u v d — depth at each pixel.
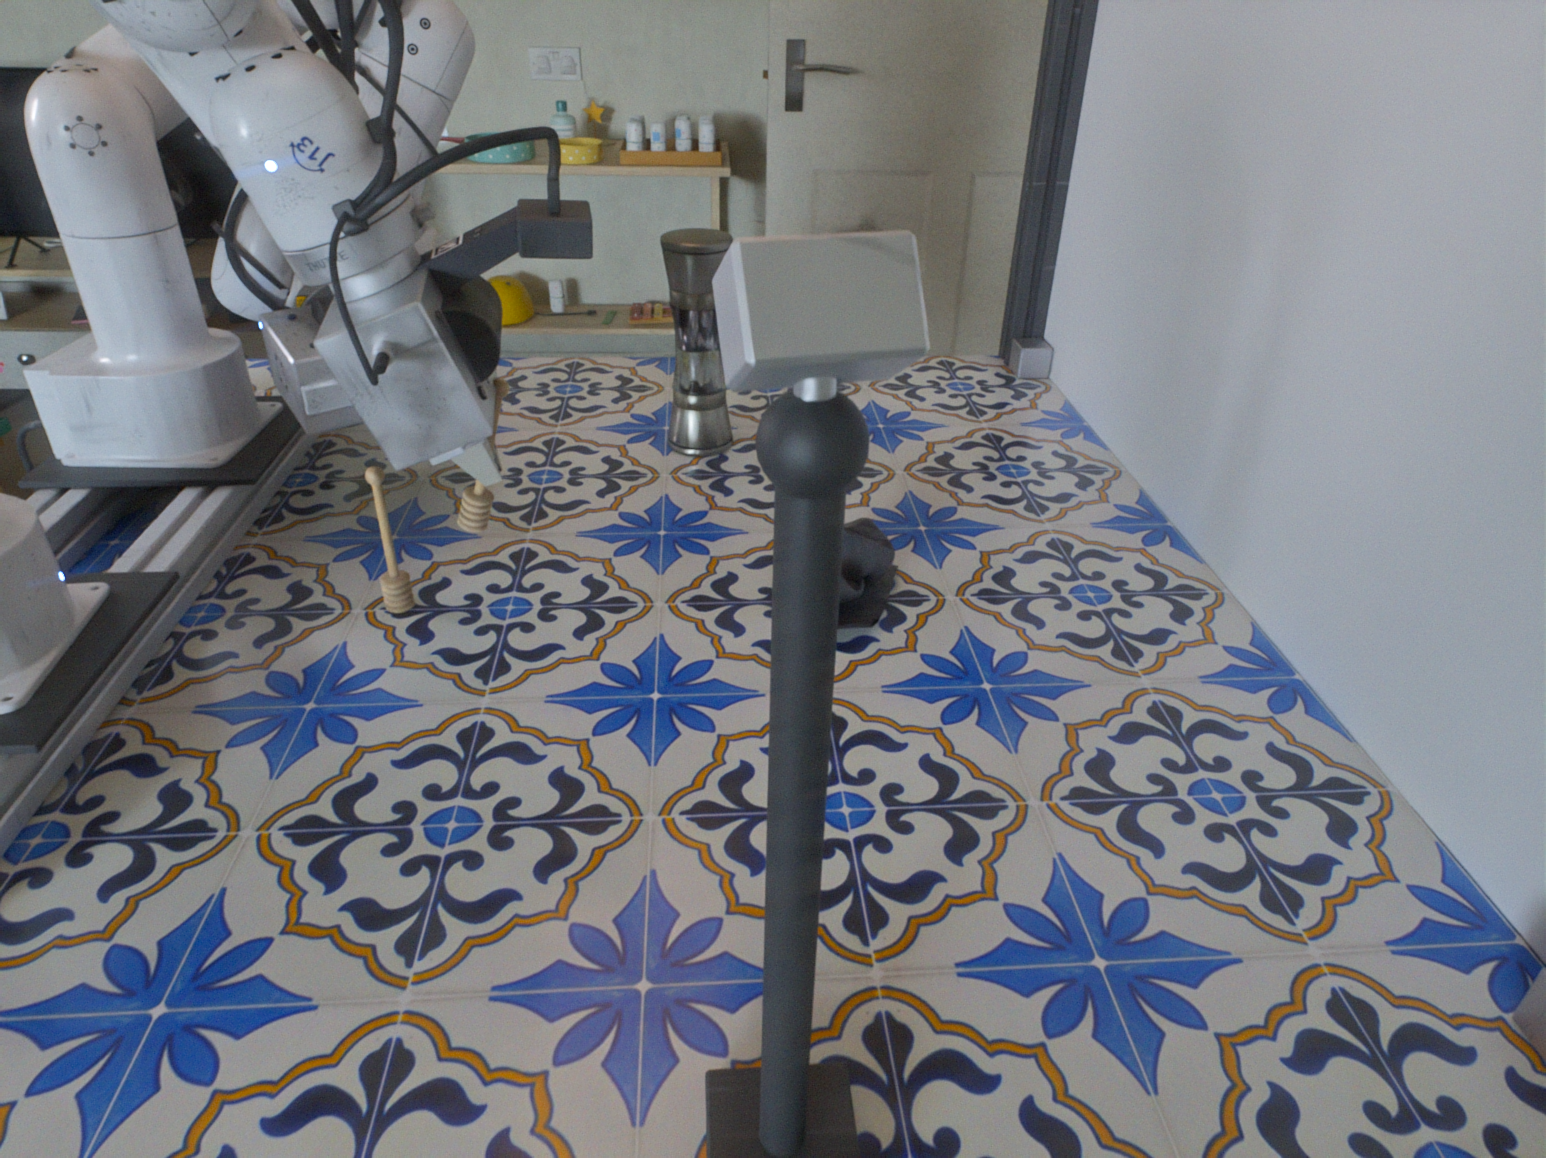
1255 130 0.734
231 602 0.739
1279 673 0.694
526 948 0.490
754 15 2.911
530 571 0.785
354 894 0.516
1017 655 0.705
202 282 3.208
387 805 0.569
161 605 0.705
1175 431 0.866
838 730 0.633
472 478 0.919
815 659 0.272
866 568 0.743
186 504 0.780
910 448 0.996
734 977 0.479
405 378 0.561
